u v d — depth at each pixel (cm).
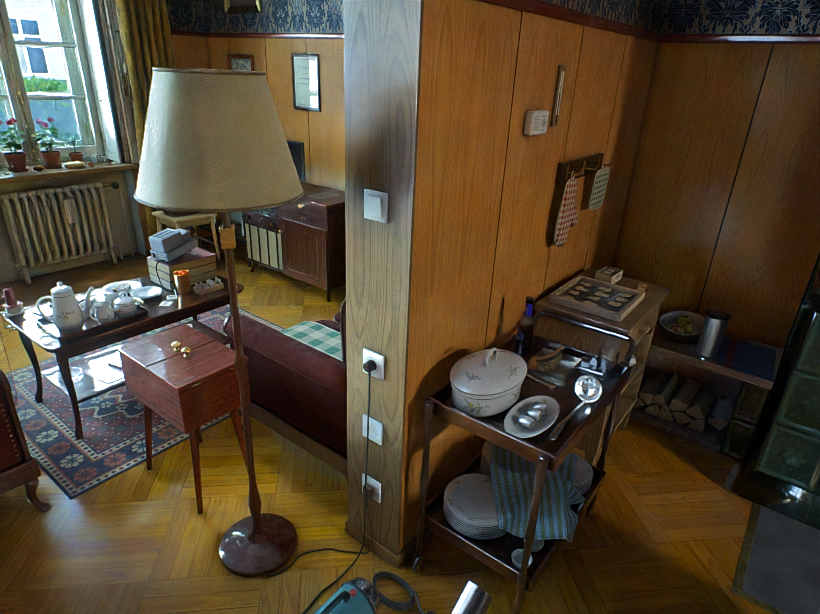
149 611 174.4
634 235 295.7
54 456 238.5
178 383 188.7
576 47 190.9
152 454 242.5
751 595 189.4
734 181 260.4
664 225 284.7
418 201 142.2
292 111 430.8
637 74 249.9
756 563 202.1
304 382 211.2
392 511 185.4
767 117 243.9
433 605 180.7
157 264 284.9
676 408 274.2
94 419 263.8
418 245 148.0
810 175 240.6
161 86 124.7
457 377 162.3
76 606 174.9
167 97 124.1
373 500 190.4
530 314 195.0
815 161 238.1
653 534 213.1
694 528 216.8
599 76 214.9
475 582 189.6
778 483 224.6
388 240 148.6
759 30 237.7
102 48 416.0
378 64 133.0
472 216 166.8
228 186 127.4
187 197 126.3
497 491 191.0
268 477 232.9
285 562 193.4
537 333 229.3
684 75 258.7
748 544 210.2
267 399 232.5
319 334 259.8
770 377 237.6
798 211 247.3
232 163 127.1
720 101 253.0
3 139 385.0
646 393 281.7
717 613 182.6
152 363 200.2
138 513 211.5
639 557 202.5
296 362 207.1
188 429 194.8
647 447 263.2
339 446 209.7
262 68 437.1
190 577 186.5
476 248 174.6
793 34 229.4
